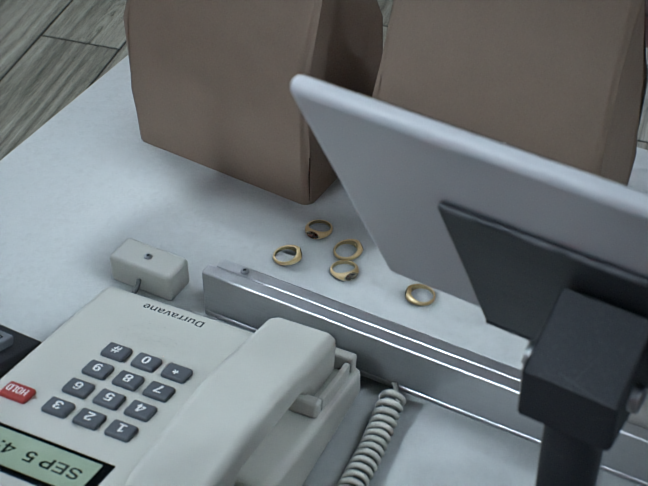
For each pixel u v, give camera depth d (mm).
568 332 520
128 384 797
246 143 983
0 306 914
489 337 887
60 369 810
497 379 806
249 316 883
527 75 850
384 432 806
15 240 965
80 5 2982
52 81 2758
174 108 1005
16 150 1046
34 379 800
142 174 1022
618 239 473
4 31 2905
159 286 910
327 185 1004
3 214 987
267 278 888
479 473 801
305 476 785
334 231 969
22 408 776
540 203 479
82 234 970
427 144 481
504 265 545
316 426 783
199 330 853
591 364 513
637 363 508
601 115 837
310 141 952
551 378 515
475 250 546
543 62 844
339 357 822
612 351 512
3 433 755
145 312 866
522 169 462
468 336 887
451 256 582
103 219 982
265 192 1004
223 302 889
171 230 972
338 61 948
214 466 695
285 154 966
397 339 832
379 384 856
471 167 480
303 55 913
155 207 992
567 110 846
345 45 949
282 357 775
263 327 806
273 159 977
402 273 643
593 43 830
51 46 2858
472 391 818
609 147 865
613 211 453
